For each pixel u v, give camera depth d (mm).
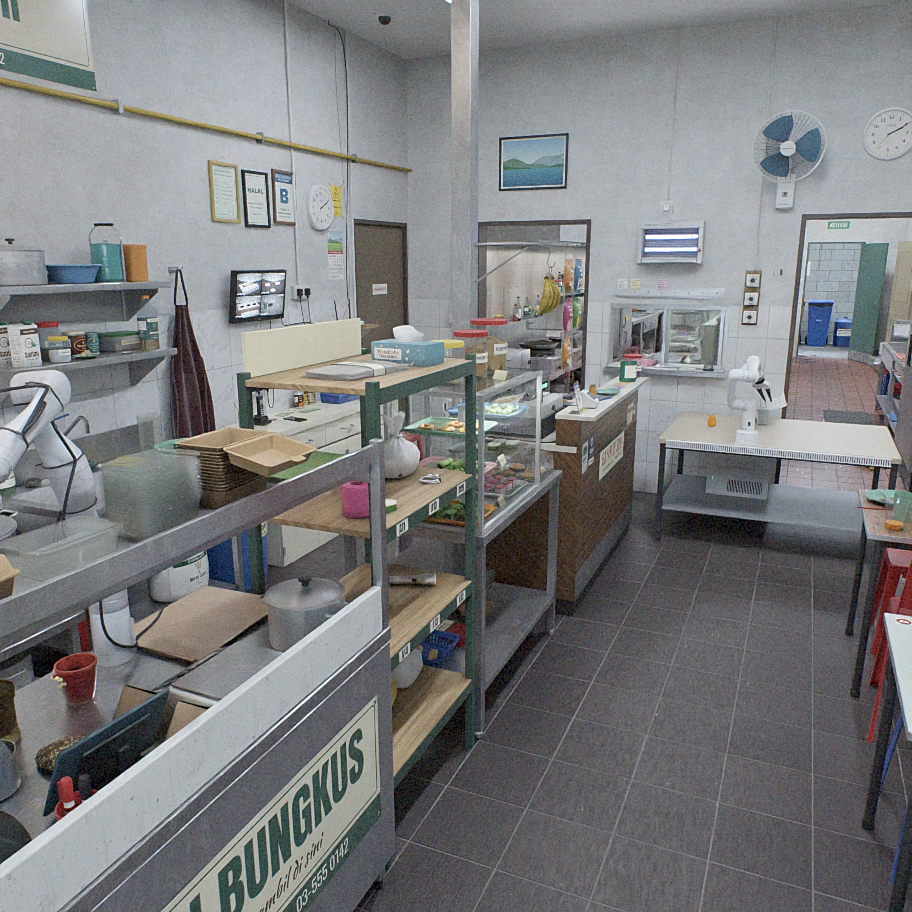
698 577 4627
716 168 5574
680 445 4971
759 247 5578
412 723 2655
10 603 1094
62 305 3623
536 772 2871
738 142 5480
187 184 4265
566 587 4092
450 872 2404
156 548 1339
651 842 2525
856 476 6765
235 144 4582
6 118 3287
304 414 5106
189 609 2227
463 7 3518
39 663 3656
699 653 3736
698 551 5037
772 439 5002
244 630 2111
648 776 2848
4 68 3255
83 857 1246
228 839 1575
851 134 5199
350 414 5302
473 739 3010
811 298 17515
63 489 1798
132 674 1905
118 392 3972
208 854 1521
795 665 3622
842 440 4970
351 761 2015
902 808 2678
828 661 3657
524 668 3601
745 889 2336
